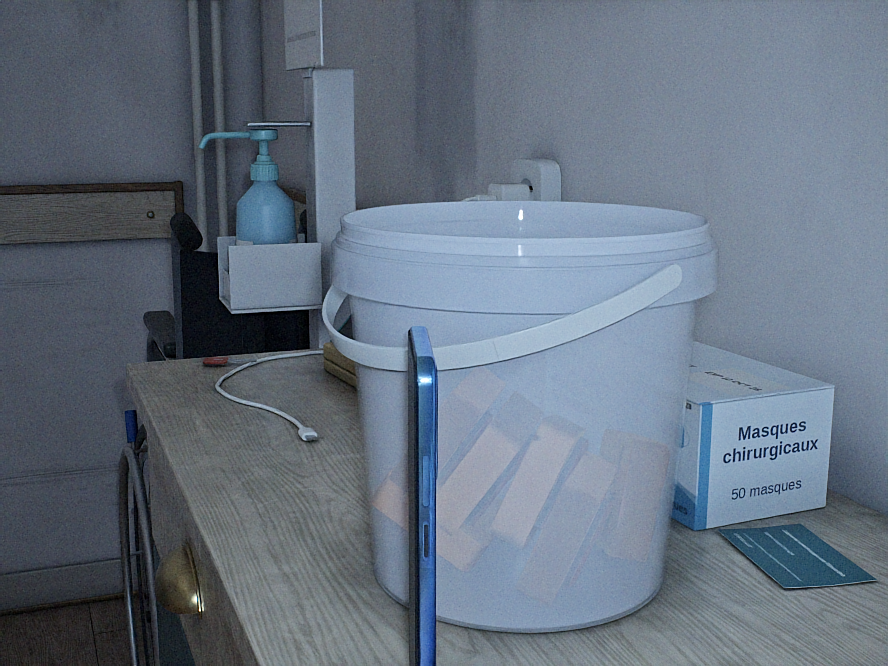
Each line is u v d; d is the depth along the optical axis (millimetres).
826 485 721
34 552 2444
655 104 959
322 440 867
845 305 755
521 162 1168
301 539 670
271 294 1312
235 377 1064
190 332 1654
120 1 2290
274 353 1166
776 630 556
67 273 2356
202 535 681
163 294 2436
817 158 771
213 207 2439
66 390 2401
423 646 436
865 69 722
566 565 553
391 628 557
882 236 718
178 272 1643
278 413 935
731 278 874
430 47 1453
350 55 1791
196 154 2370
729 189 868
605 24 1028
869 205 727
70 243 2346
